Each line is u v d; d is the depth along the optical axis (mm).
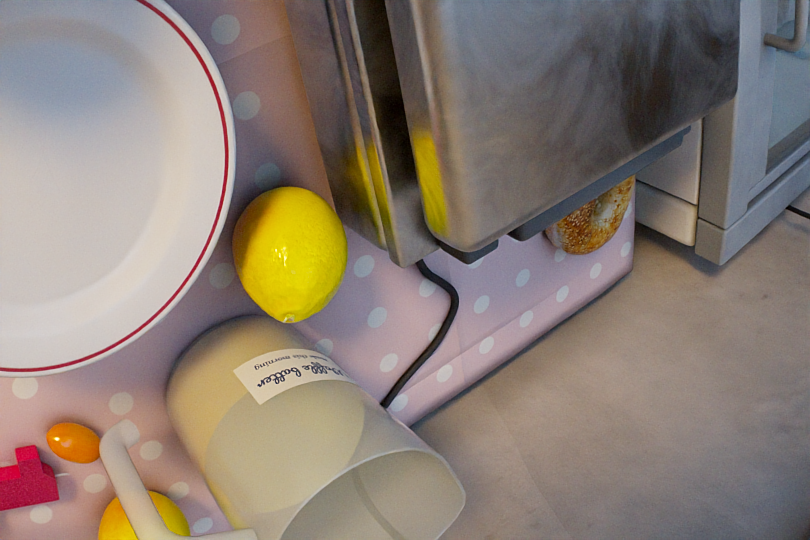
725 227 593
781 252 699
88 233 274
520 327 590
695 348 612
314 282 341
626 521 482
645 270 713
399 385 519
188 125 275
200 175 288
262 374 354
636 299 679
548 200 325
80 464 377
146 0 236
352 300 460
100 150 262
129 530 361
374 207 355
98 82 249
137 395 385
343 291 452
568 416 576
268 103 362
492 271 536
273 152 376
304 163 392
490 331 567
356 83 303
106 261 284
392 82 307
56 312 275
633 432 549
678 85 355
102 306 285
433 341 525
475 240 308
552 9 274
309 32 316
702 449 520
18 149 238
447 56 255
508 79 277
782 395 546
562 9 278
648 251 738
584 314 675
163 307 300
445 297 515
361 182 350
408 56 264
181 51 256
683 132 429
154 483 419
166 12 243
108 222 278
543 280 583
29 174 246
